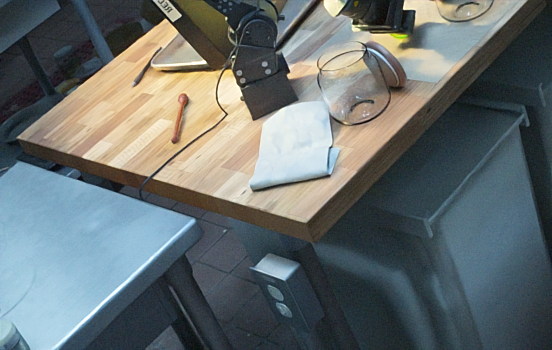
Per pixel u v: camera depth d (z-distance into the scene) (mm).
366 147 1703
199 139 1932
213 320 1853
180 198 1857
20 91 4927
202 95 2071
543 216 2312
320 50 2036
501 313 2097
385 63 1756
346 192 1651
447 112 2124
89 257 1769
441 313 2042
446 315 2034
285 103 1909
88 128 2148
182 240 1731
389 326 2222
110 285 1678
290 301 1706
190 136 1955
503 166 2008
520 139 2038
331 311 1855
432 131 2089
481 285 2027
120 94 2221
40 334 1640
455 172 1952
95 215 1874
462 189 1925
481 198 1974
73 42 5190
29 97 4806
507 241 2064
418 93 1776
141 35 4048
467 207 1947
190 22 2023
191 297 1811
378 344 2313
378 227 1987
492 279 2051
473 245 1983
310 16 2178
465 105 2120
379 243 2023
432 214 1877
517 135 2025
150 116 2084
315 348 1792
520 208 2077
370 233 2021
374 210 1939
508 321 2122
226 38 2079
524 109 2020
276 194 1691
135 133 2049
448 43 1873
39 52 5265
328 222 1635
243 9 1833
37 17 3384
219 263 3221
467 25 1901
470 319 2027
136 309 1765
